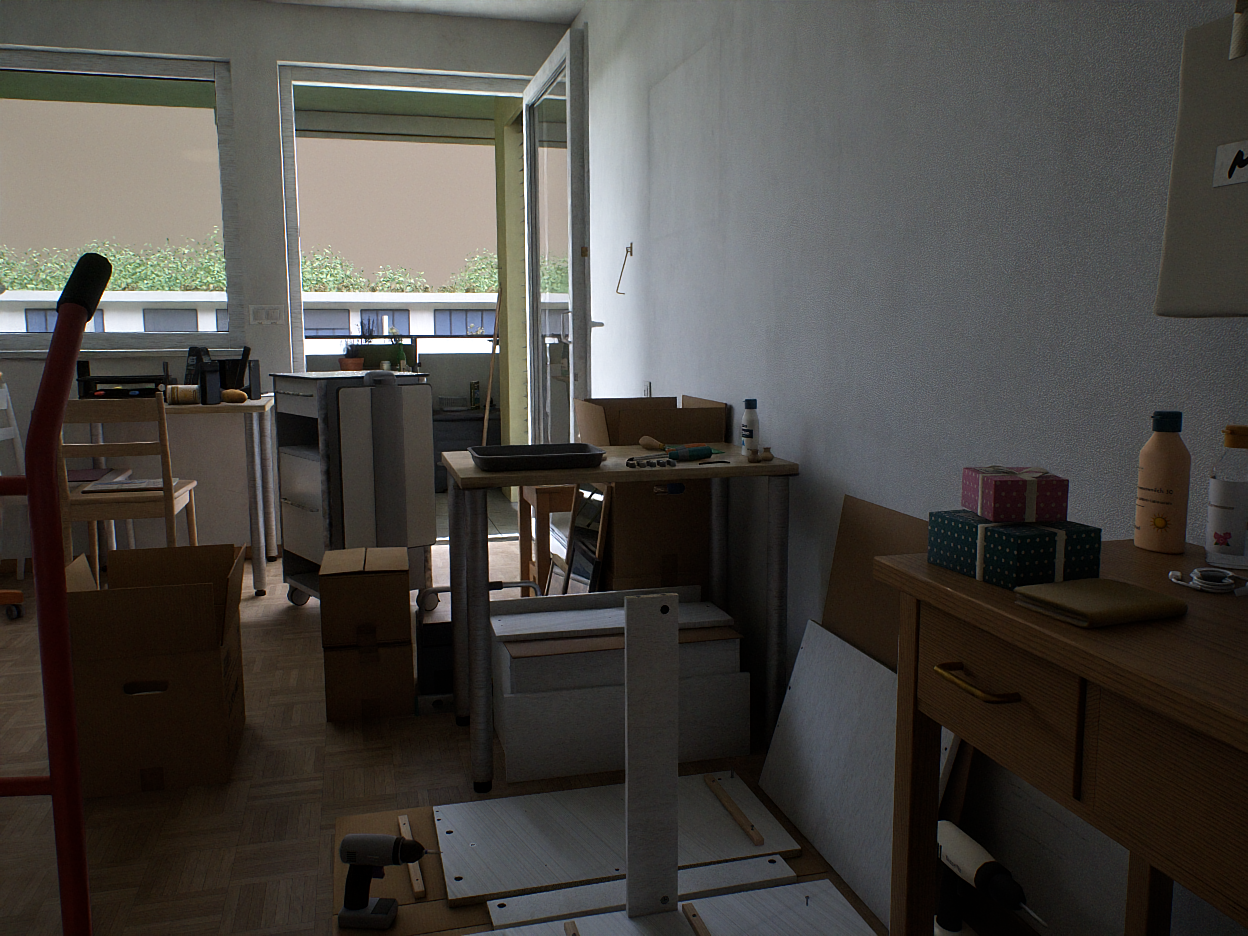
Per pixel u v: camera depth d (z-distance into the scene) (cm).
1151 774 85.1
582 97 380.9
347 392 342.1
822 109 230.6
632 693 172.9
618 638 248.0
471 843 204.3
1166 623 95.0
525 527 387.5
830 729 211.4
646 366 376.3
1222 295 114.2
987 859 158.5
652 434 286.3
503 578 431.0
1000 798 175.8
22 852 205.8
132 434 450.5
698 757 248.0
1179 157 120.8
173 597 227.3
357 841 177.4
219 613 269.9
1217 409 128.4
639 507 290.1
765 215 264.3
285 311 460.5
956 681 106.0
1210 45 116.5
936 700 116.7
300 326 470.7
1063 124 153.8
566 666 239.9
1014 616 97.7
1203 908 133.7
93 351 439.6
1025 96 162.1
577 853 200.3
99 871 198.5
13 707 285.2
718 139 295.1
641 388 384.0
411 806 225.0
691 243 321.8
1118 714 88.6
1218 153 115.0
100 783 230.1
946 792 177.9
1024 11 161.5
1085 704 93.2
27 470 87.3
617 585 290.3
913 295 196.5
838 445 229.4
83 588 251.1
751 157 271.8
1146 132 138.0
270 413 457.3
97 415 352.8
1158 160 136.1
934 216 188.4
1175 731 82.4
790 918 177.9
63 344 92.1
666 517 292.6
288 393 361.8
